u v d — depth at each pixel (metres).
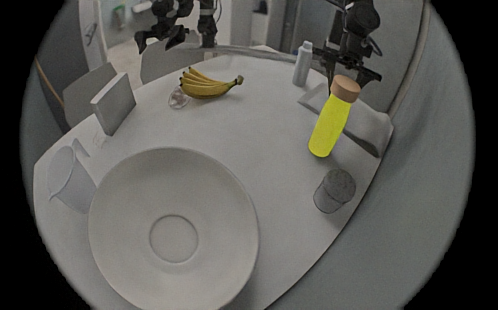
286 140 0.471
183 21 3.142
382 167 0.385
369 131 0.469
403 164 0.226
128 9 2.740
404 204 0.137
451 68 0.103
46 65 0.460
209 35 0.748
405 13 0.788
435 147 0.122
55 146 0.378
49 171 0.201
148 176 0.318
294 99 0.591
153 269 0.226
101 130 0.449
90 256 0.212
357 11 0.226
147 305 0.141
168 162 0.325
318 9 1.739
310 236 0.313
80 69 0.753
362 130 0.483
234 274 0.215
